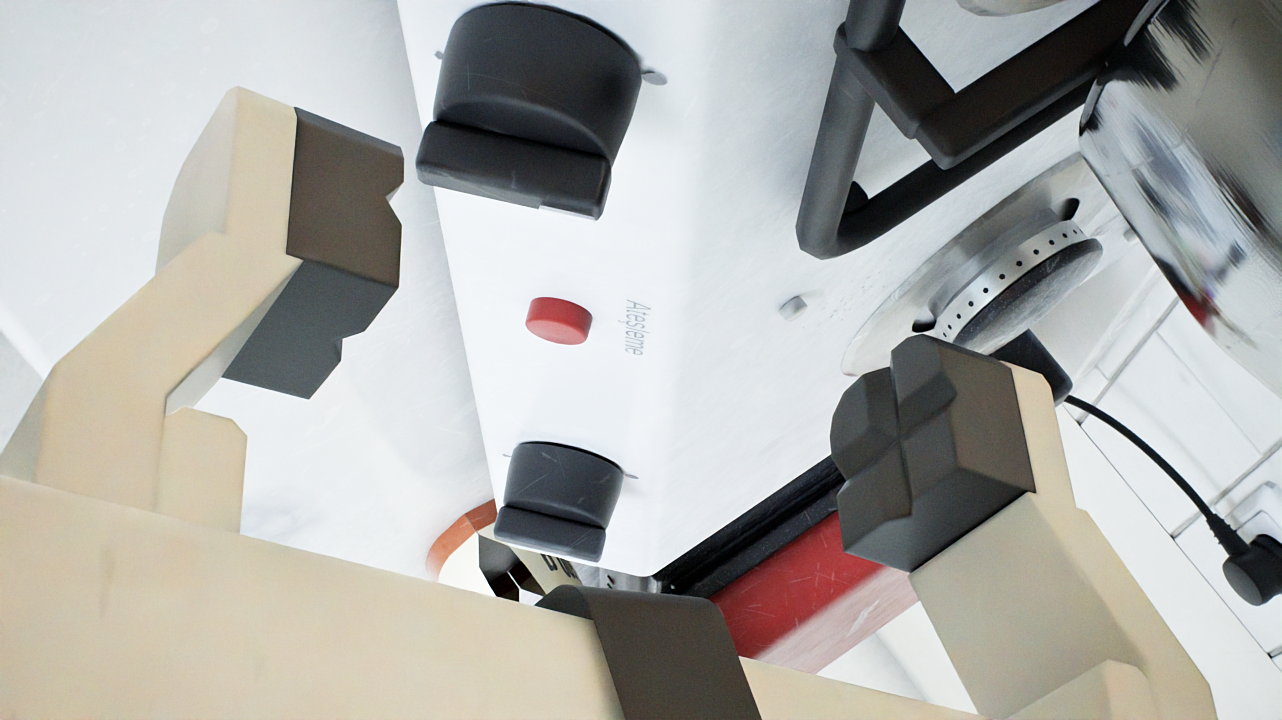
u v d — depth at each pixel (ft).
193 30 1.224
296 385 0.505
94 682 0.338
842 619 3.192
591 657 0.404
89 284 1.419
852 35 1.143
